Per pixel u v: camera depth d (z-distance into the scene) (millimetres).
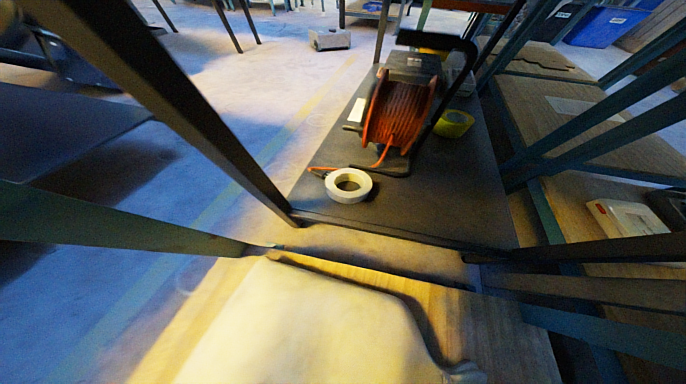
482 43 1444
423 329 312
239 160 230
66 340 415
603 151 436
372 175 530
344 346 238
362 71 1460
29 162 458
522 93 908
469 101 848
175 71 136
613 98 429
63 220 129
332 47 1678
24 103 607
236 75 1292
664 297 235
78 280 487
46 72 1169
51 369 387
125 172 715
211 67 1350
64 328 427
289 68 1418
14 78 1102
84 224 140
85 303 458
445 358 291
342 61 1570
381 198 481
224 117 975
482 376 251
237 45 1493
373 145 613
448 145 636
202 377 224
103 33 100
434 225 441
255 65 1417
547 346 307
